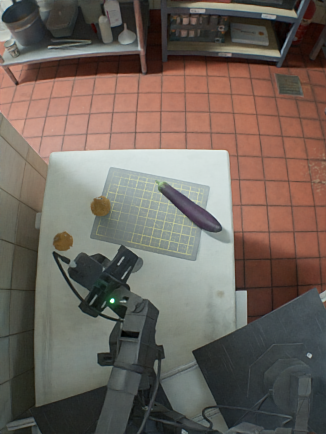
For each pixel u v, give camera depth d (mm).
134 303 466
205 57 2004
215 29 1773
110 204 824
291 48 2048
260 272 1612
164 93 1913
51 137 1834
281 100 1907
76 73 1972
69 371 709
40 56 1710
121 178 843
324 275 1602
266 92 1922
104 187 837
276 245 1650
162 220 812
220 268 781
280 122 1860
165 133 1832
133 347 425
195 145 1810
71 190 838
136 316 453
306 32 2070
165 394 673
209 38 1857
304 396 499
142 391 531
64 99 1911
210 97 1905
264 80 1951
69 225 811
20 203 951
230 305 756
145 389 563
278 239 1659
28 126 1860
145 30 1752
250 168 1771
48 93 1929
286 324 715
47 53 1715
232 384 678
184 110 1877
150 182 840
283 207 1708
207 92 1916
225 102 1895
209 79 1946
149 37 2060
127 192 832
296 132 1841
